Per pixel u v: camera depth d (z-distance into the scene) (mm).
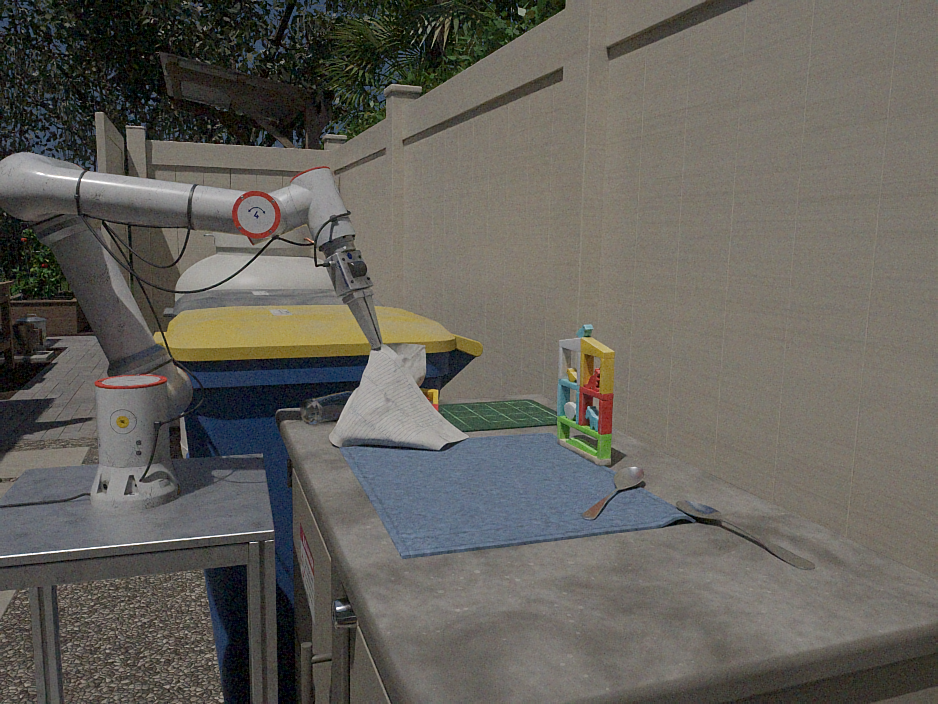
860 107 1052
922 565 984
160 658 2215
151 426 1277
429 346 1797
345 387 1771
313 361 1715
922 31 959
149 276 4478
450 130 2733
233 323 1726
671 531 929
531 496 1033
